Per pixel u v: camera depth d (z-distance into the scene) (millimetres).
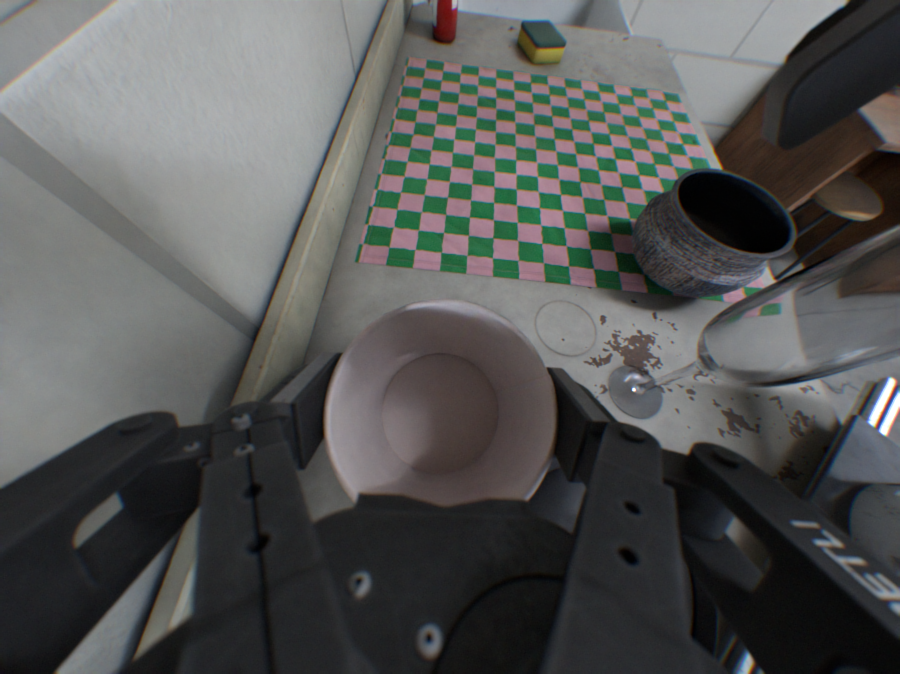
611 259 383
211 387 222
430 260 361
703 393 316
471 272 358
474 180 426
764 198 319
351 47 422
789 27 1067
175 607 170
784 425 308
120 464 50
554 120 504
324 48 343
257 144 246
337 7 365
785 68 63
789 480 285
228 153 216
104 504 155
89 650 154
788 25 1063
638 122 521
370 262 353
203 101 191
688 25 1084
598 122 511
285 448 50
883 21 54
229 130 215
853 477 264
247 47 224
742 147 1304
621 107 536
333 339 310
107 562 53
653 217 330
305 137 320
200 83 187
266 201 265
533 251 379
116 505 162
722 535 67
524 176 438
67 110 125
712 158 494
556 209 414
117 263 151
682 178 316
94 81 133
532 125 492
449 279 352
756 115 1254
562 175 445
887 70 62
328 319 319
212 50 194
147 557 57
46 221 123
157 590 192
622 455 64
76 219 133
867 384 330
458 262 363
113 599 50
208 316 213
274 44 254
